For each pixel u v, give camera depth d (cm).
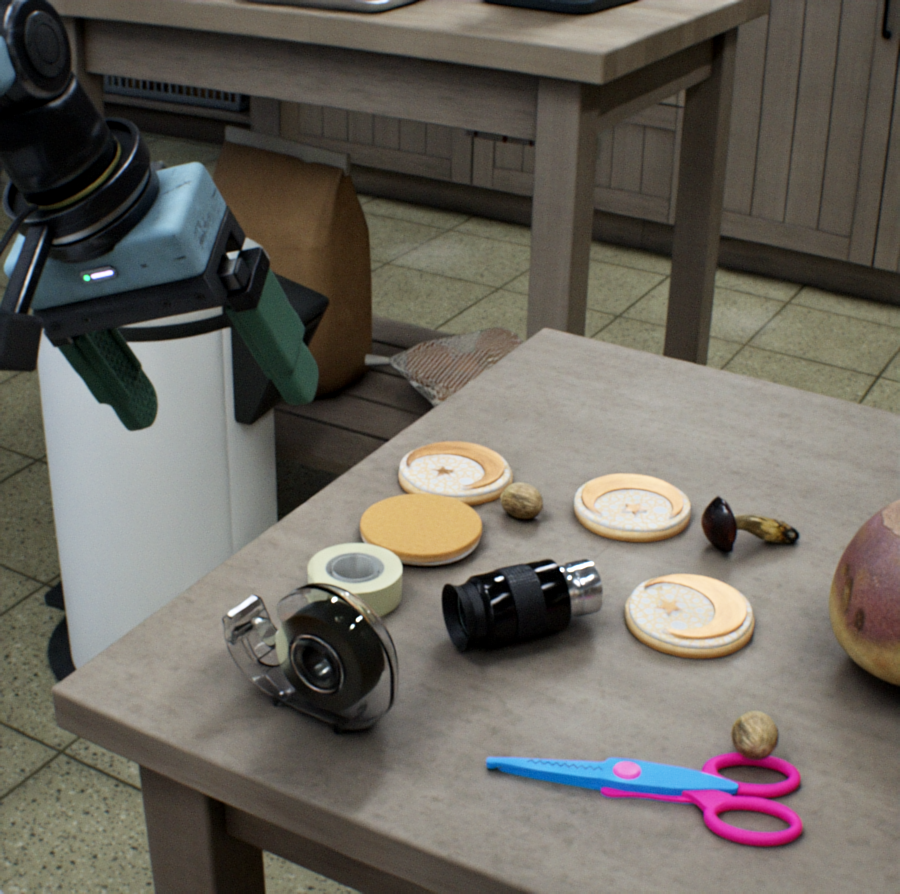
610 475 99.3
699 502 98.8
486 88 173.5
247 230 220.8
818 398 113.9
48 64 59.0
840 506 98.6
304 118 397.5
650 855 68.2
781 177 337.2
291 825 72.7
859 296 345.7
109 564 188.5
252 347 69.9
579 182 171.5
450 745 75.4
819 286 349.9
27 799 181.7
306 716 77.3
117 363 74.0
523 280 348.3
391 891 77.8
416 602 87.3
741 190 343.5
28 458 263.7
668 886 66.3
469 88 174.6
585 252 178.2
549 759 74.6
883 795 72.0
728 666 82.0
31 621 217.6
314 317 181.2
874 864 67.5
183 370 176.5
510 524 95.7
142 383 76.1
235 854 84.8
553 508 97.6
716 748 75.5
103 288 66.4
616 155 356.2
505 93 172.5
